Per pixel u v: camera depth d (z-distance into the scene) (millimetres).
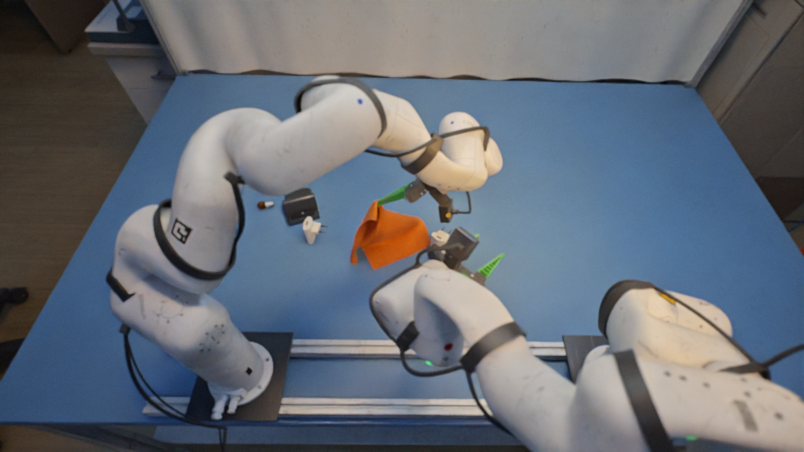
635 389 348
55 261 2011
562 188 1217
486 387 469
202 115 1366
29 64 2944
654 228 1138
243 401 805
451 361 581
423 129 643
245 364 750
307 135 495
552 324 965
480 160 709
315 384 872
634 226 1141
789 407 341
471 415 818
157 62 1613
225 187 548
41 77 2859
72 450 1541
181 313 587
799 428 325
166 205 606
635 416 339
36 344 906
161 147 1273
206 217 537
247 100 1418
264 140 478
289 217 1109
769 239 1126
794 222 2275
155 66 1627
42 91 2770
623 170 1267
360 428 1398
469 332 484
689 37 1409
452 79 1682
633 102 1467
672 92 1508
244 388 793
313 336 933
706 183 1244
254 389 818
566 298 1005
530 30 1391
